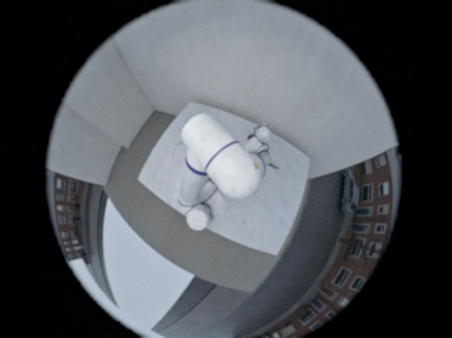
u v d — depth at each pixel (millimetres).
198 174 367
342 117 416
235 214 962
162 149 1093
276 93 738
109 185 1687
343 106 327
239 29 220
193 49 498
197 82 987
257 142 738
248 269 1419
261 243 897
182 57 609
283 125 1072
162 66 742
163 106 1815
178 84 1087
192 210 699
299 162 1080
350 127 399
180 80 1001
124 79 749
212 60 624
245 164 246
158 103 1744
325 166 1127
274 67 487
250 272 1401
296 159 1087
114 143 1605
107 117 922
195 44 431
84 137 621
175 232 1561
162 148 1095
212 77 856
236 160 246
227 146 254
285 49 268
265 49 352
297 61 314
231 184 248
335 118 496
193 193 512
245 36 282
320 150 981
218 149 253
